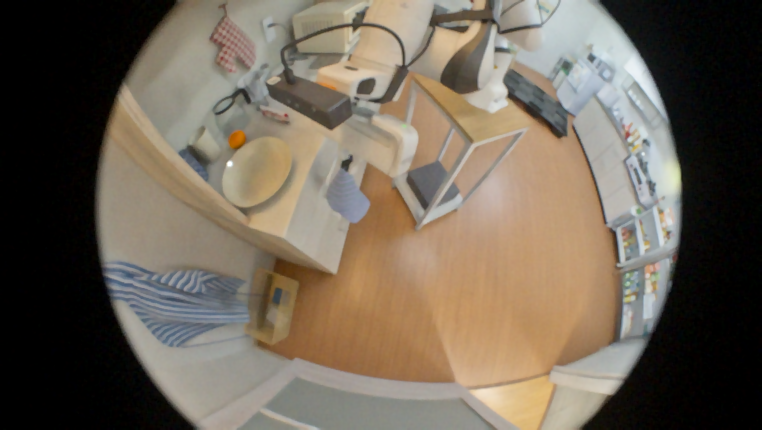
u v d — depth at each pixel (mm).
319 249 748
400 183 1364
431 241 1374
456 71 235
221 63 400
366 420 500
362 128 299
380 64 220
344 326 1103
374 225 1388
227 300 657
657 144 800
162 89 238
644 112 928
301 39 136
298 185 478
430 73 275
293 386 628
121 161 173
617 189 1384
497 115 650
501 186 1620
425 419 541
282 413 394
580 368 770
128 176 208
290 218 444
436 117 1889
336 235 1000
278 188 424
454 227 1429
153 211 320
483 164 1698
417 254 1330
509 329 1136
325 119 170
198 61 320
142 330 199
